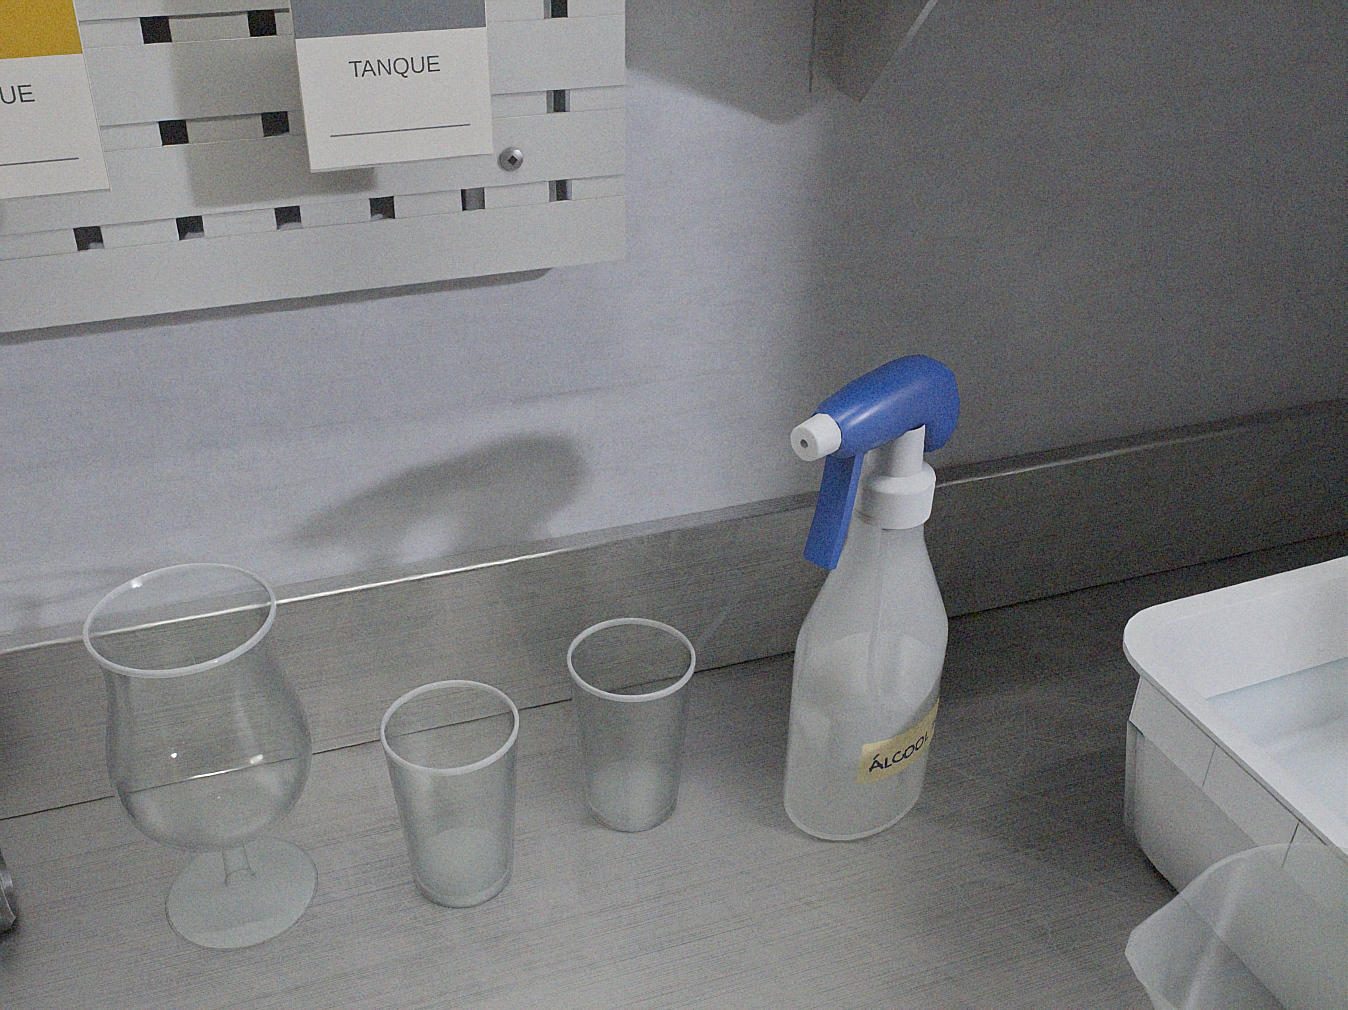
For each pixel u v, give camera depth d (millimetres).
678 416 682
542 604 694
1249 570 854
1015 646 782
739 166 623
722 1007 565
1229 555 864
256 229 533
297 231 538
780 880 626
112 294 526
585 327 638
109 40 480
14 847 635
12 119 450
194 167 512
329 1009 561
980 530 775
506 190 560
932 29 621
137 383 578
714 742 707
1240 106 703
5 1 432
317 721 683
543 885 621
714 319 660
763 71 603
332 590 649
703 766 692
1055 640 788
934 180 663
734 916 607
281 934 593
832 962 586
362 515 649
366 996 567
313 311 589
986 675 759
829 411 524
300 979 573
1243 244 753
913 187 661
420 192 547
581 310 633
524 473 669
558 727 716
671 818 659
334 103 483
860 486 570
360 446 630
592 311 635
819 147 632
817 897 618
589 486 686
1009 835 653
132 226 516
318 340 596
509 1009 562
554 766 690
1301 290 787
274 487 626
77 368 566
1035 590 817
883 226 666
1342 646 659
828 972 581
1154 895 621
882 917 608
